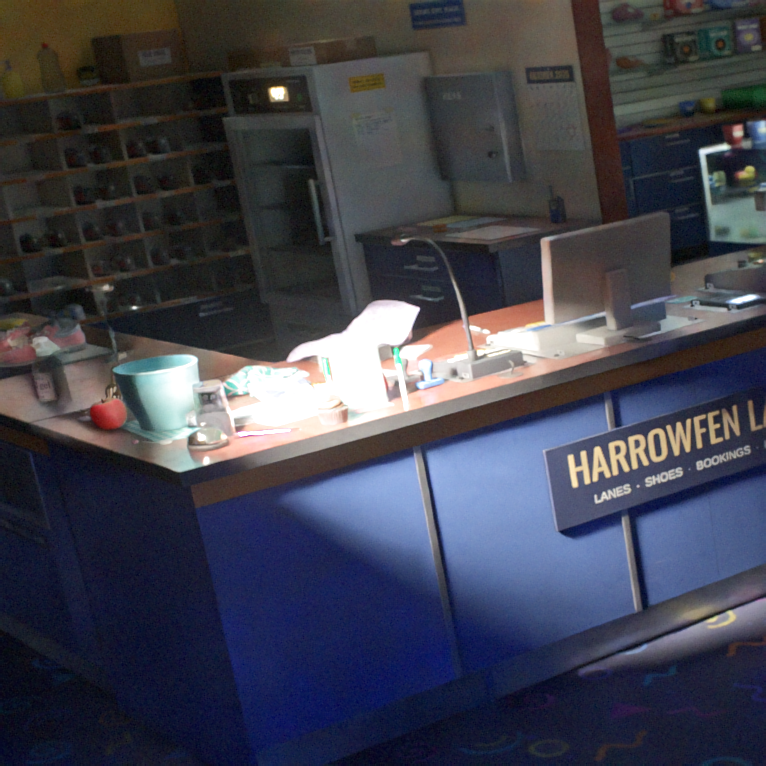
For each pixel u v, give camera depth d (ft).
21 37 25.318
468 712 12.870
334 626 11.998
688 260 31.262
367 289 21.731
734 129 25.558
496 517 12.633
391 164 21.612
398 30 22.050
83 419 12.820
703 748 11.813
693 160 30.745
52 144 24.784
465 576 12.566
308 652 11.915
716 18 32.481
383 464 11.996
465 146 21.178
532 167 20.741
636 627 13.739
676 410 13.446
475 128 20.897
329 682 12.055
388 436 11.968
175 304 26.077
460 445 12.339
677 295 14.839
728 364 13.673
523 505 12.755
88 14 25.825
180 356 12.404
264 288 23.316
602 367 12.822
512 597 12.846
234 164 22.876
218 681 11.862
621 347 13.079
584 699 12.850
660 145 30.261
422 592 12.373
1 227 24.805
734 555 14.075
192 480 11.072
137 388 11.967
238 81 22.277
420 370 13.014
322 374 13.416
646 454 13.313
